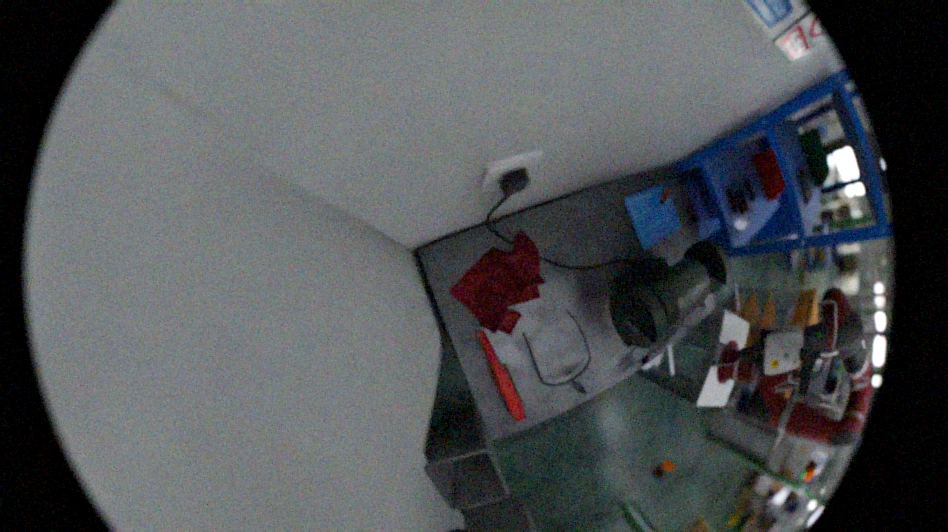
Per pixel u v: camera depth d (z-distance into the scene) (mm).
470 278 626
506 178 317
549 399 612
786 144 209
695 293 409
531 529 921
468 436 1038
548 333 621
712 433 1286
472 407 1360
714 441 1196
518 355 619
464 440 1011
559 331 622
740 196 524
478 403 612
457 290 626
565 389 613
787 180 219
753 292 1166
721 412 1216
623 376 614
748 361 254
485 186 349
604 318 623
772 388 269
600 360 617
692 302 411
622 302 491
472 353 619
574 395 612
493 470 1071
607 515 1272
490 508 1219
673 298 418
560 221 636
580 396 612
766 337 220
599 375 615
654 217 635
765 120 217
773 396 249
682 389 715
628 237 635
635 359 481
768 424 222
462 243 633
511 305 624
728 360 574
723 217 522
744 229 517
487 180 326
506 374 557
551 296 626
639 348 482
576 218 637
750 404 331
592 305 625
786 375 241
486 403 612
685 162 609
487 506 1247
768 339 213
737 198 516
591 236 634
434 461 892
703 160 524
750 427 790
